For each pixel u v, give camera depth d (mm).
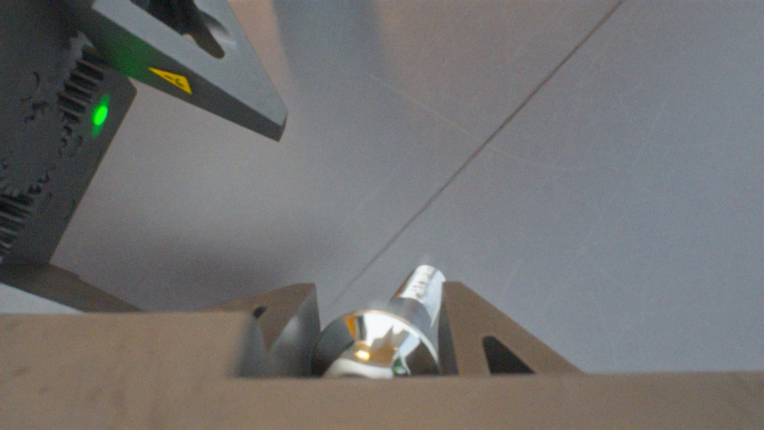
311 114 300
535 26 312
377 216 283
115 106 132
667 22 311
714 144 291
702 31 310
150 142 297
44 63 93
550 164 289
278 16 317
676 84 301
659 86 301
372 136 295
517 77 304
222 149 295
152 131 299
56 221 127
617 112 297
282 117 110
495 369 86
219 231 282
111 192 289
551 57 307
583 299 270
